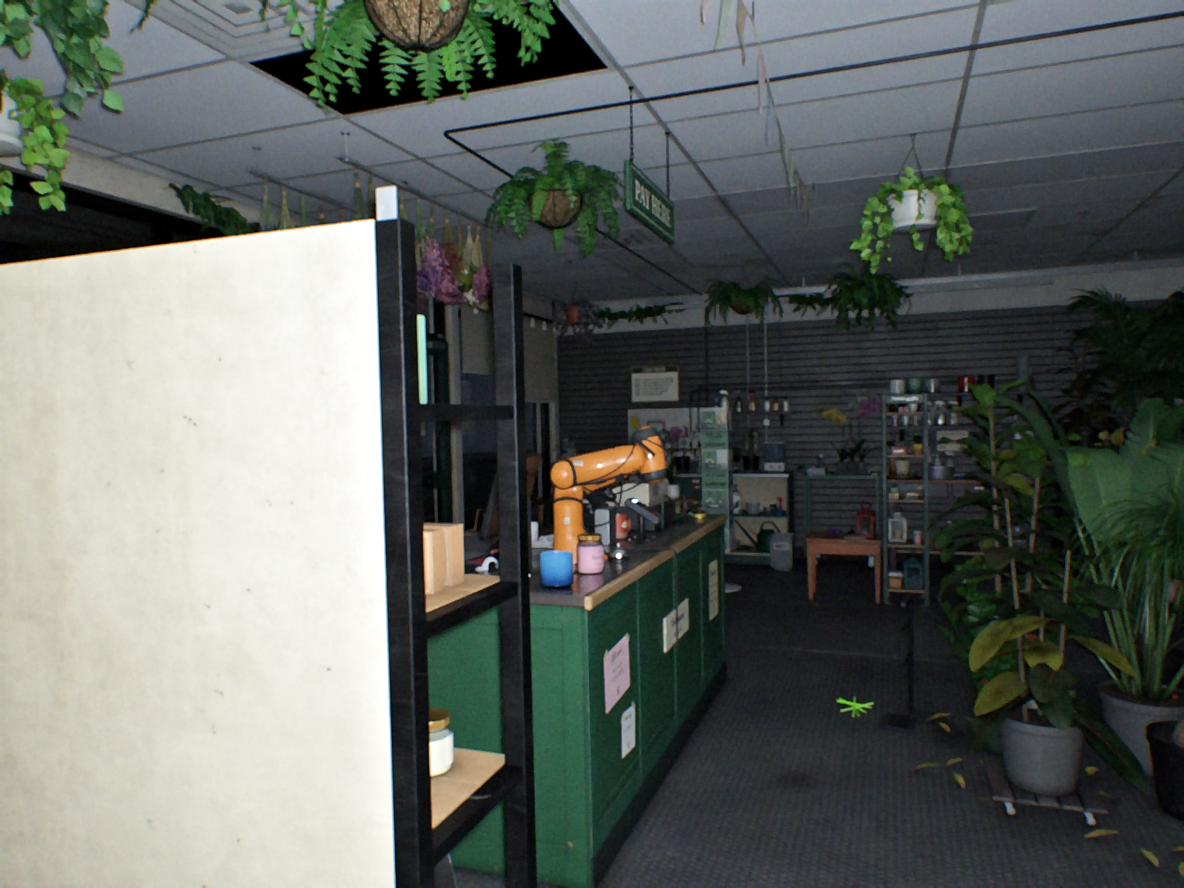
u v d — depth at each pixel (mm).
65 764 1322
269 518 1161
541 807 2588
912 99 3417
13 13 1504
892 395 6210
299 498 1142
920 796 3125
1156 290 7243
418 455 1106
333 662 1133
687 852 2759
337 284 1105
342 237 1099
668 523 4147
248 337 1160
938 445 7874
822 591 6796
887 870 2624
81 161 3803
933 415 7488
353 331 1100
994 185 4712
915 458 7960
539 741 2581
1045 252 6793
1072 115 3645
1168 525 2946
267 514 1162
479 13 2168
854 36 2836
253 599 1177
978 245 6446
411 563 1088
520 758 1420
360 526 1109
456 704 2678
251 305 1156
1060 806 2878
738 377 8513
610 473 2978
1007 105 3508
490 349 7631
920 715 3962
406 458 1080
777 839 2831
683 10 2629
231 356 1172
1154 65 3132
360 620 1115
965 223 3696
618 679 2795
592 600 2497
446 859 2170
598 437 9077
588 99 3341
